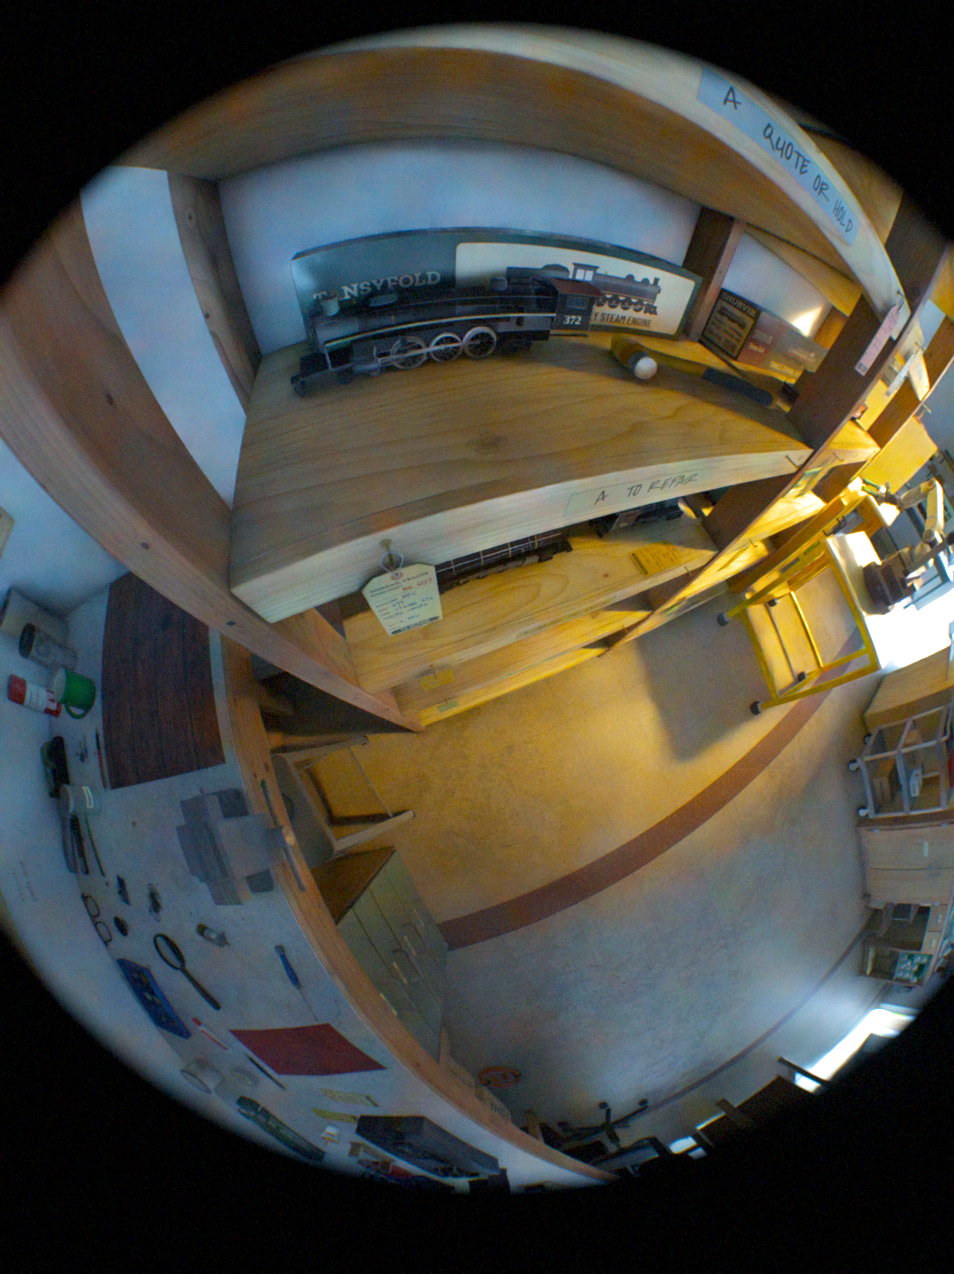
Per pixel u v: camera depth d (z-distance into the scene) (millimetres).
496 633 557
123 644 435
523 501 252
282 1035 164
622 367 355
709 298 394
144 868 265
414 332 276
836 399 280
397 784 1194
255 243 185
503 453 258
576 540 646
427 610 330
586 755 1290
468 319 275
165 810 332
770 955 759
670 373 371
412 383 299
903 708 1028
